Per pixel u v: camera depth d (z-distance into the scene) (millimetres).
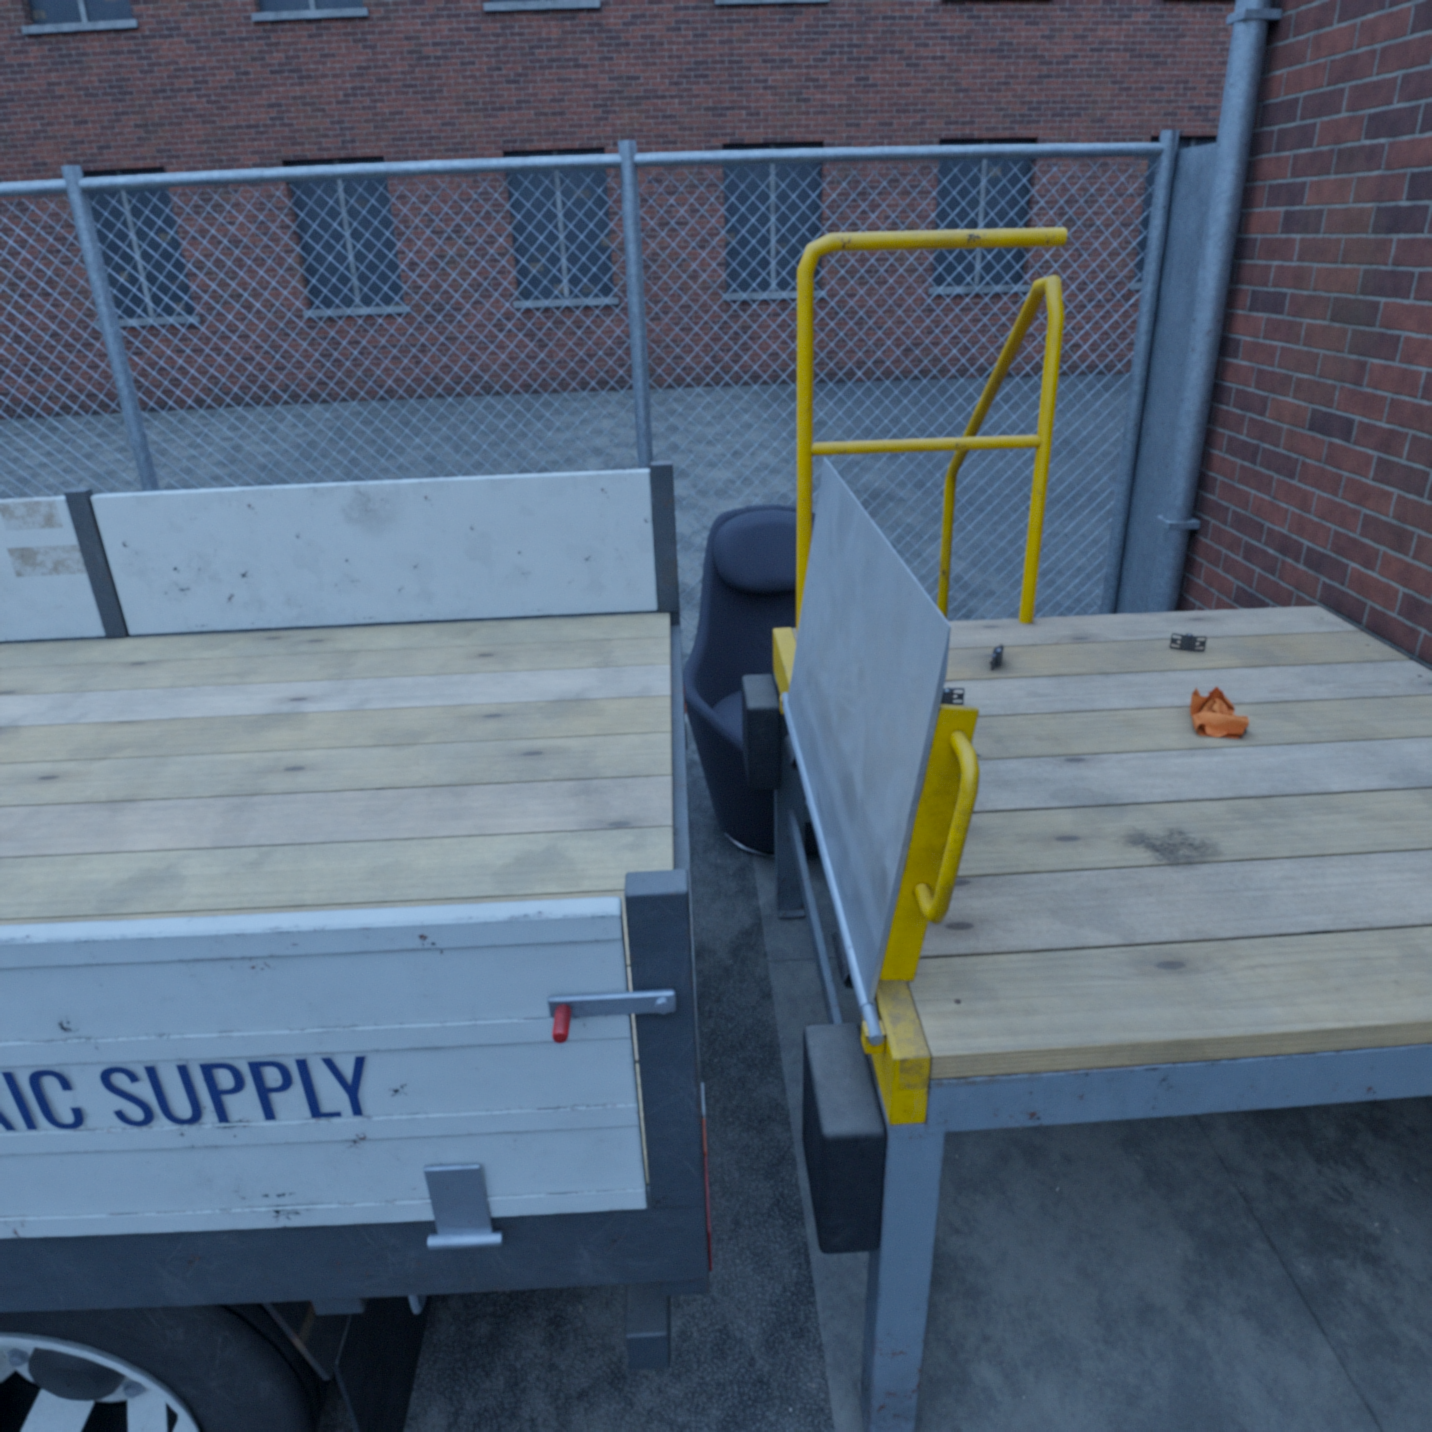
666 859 1736
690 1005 983
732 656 3550
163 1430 1492
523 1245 1125
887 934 1337
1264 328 3007
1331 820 1783
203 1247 1104
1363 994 1374
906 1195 1410
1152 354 3711
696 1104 1040
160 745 2198
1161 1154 2201
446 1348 1854
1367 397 2568
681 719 2333
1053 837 1763
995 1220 2068
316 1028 976
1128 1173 2160
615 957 957
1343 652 2481
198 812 1927
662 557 2813
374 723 2268
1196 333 3209
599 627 2793
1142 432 3828
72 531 2709
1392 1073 1359
